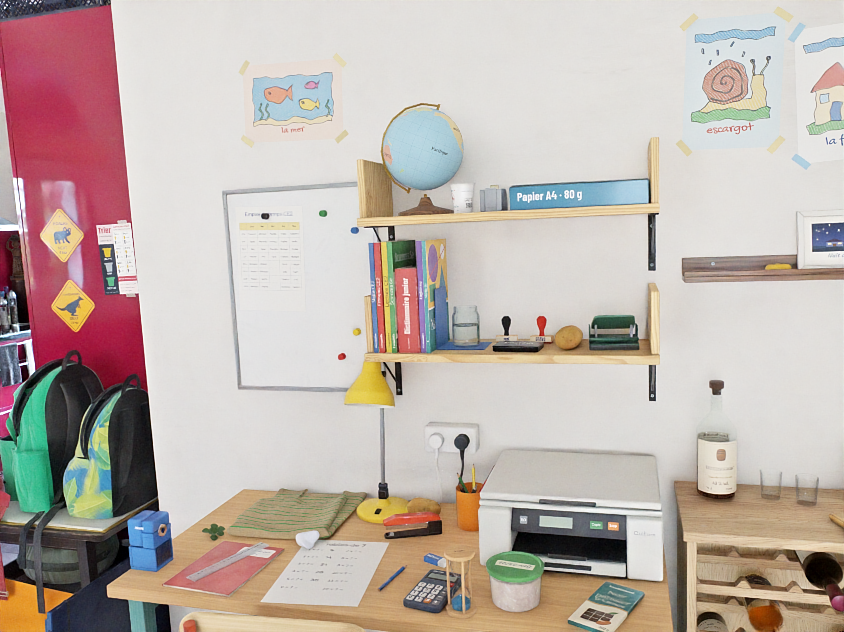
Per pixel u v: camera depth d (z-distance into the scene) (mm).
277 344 2051
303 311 2013
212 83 2010
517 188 1588
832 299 1647
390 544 1722
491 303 1872
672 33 1665
